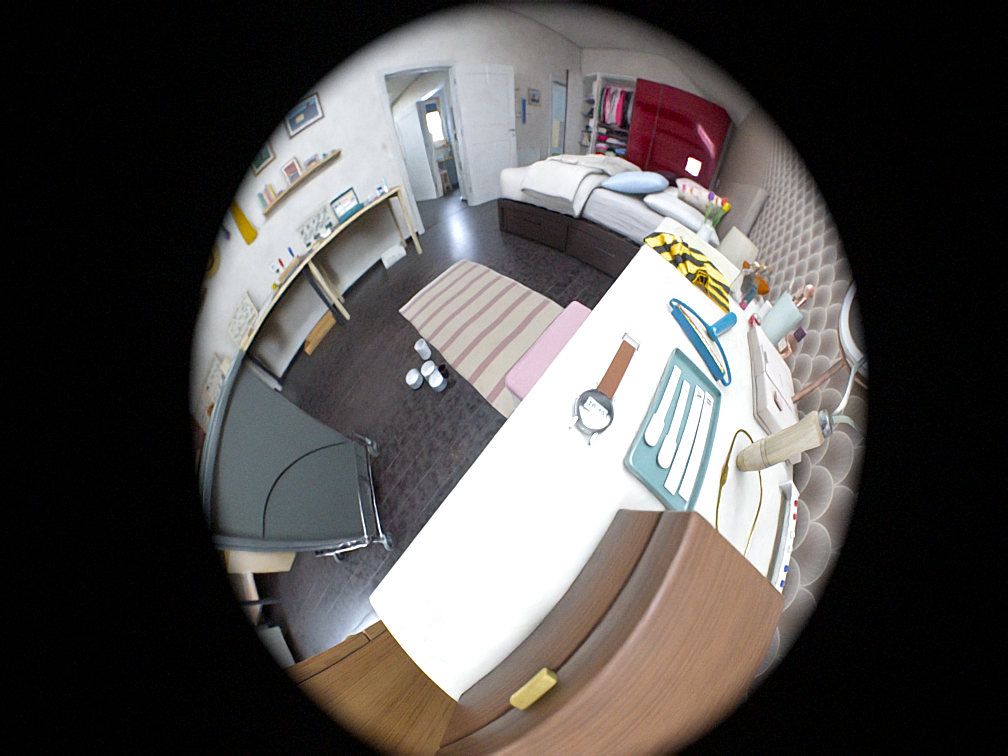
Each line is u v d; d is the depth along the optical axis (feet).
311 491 1.170
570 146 8.224
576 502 0.455
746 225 1.337
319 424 1.623
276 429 0.876
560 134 8.855
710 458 0.466
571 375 0.601
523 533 0.427
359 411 3.270
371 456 2.894
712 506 0.402
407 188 4.829
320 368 3.866
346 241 4.147
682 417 0.523
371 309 4.659
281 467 0.834
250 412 0.551
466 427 3.134
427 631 0.297
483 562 0.396
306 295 3.682
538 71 3.388
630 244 3.641
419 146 6.436
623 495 0.453
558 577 0.378
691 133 3.249
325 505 1.310
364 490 2.108
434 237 6.324
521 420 0.547
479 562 0.396
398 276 5.263
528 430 0.535
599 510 0.443
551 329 1.964
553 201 3.775
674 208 2.547
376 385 3.516
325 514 1.257
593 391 0.537
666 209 2.662
